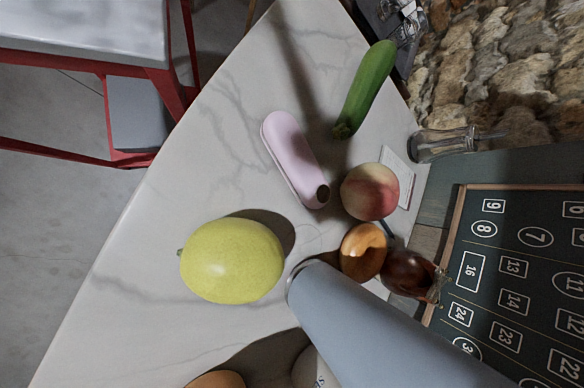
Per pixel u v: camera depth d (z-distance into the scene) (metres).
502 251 0.217
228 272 0.097
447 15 0.611
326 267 0.183
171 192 0.137
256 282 0.106
